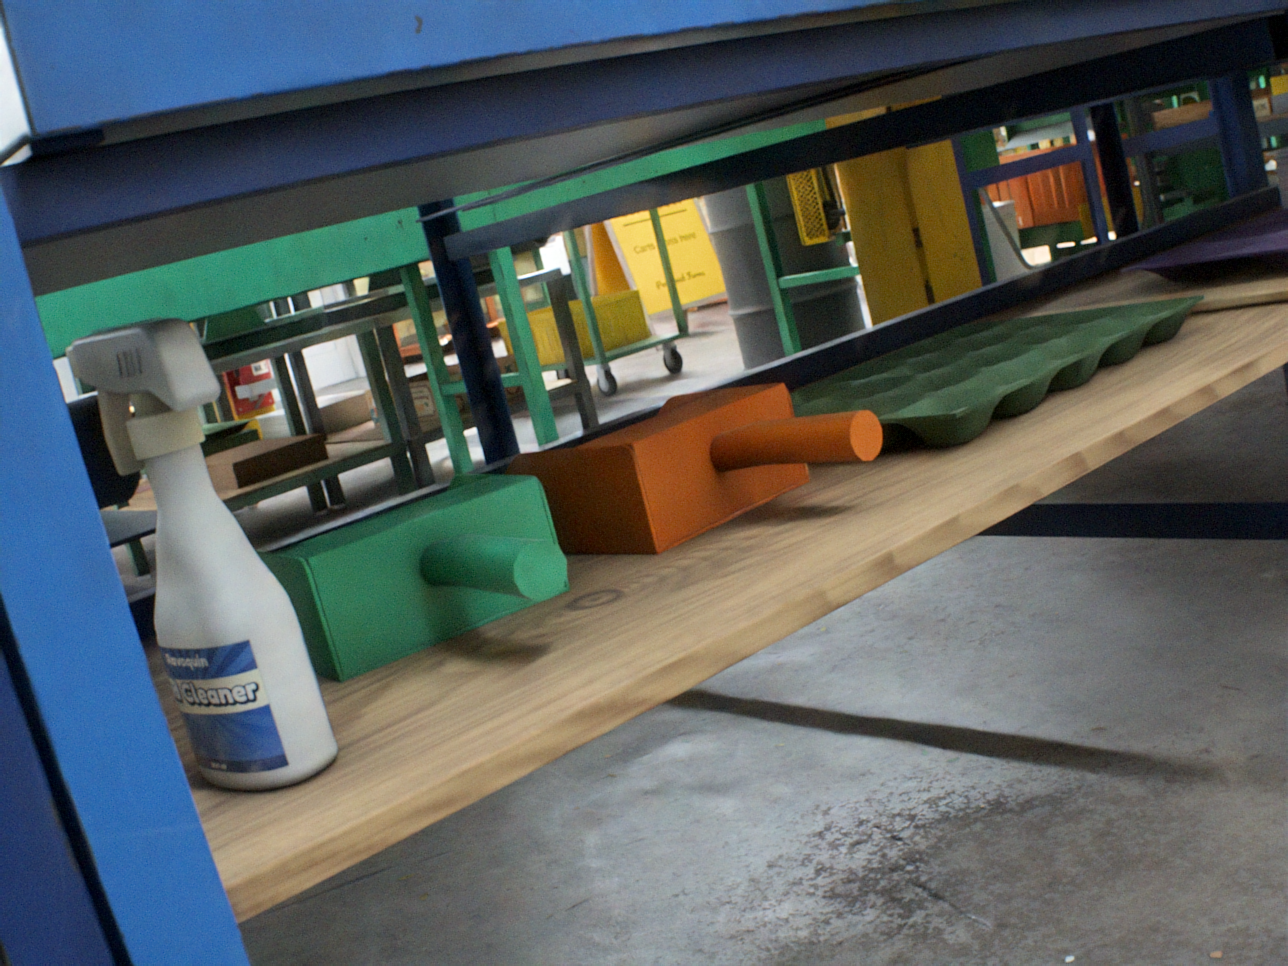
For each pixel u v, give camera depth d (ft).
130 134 1.923
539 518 2.902
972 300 5.616
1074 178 15.840
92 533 1.714
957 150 10.304
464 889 4.785
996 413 3.560
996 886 3.931
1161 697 4.879
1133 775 4.365
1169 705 4.797
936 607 6.495
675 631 2.474
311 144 1.957
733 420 3.232
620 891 4.494
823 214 15.294
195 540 2.125
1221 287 4.585
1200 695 4.806
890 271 9.964
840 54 2.631
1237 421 8.472
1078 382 3.727
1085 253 6.154
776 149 5.527
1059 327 4.194
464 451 12.216
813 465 3.586
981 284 10.125
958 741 4.976
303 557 2.657
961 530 2.781
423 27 1.988
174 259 5.232
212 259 9.413
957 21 2.854
